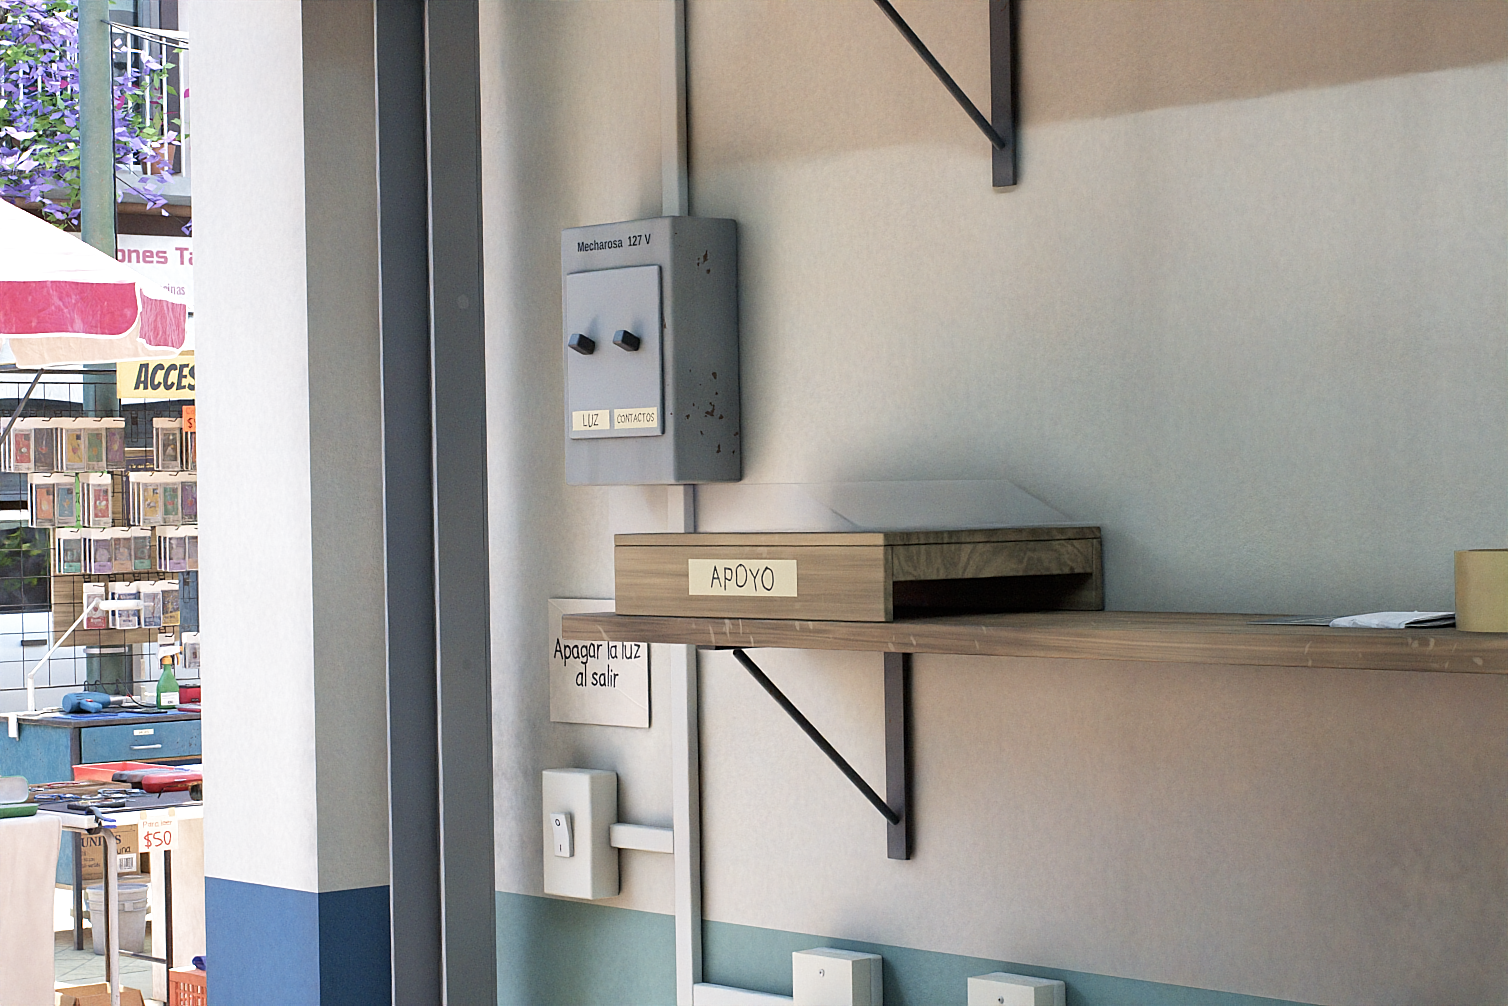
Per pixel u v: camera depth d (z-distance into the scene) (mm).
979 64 2432
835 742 2569
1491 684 2085
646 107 2738
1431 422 2118
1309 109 2191
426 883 2862
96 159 11704
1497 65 2073
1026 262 2398
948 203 2461
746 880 2656
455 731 2787
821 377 2575
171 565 11600
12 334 7777
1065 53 2364
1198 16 2266
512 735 2900
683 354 2606
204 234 3061
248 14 2994
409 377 2854
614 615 2416
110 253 11731
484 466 2809
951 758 2468
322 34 2941
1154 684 2308
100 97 11711
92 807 7744
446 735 2780
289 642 2959
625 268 2639
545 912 2867
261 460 2991
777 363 2615
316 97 2936
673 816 2727
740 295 2649
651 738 2748
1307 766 2202
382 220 2836
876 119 2520
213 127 3045
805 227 2586
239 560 3023
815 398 2581
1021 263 2402
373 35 2978
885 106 2512
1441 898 2118
